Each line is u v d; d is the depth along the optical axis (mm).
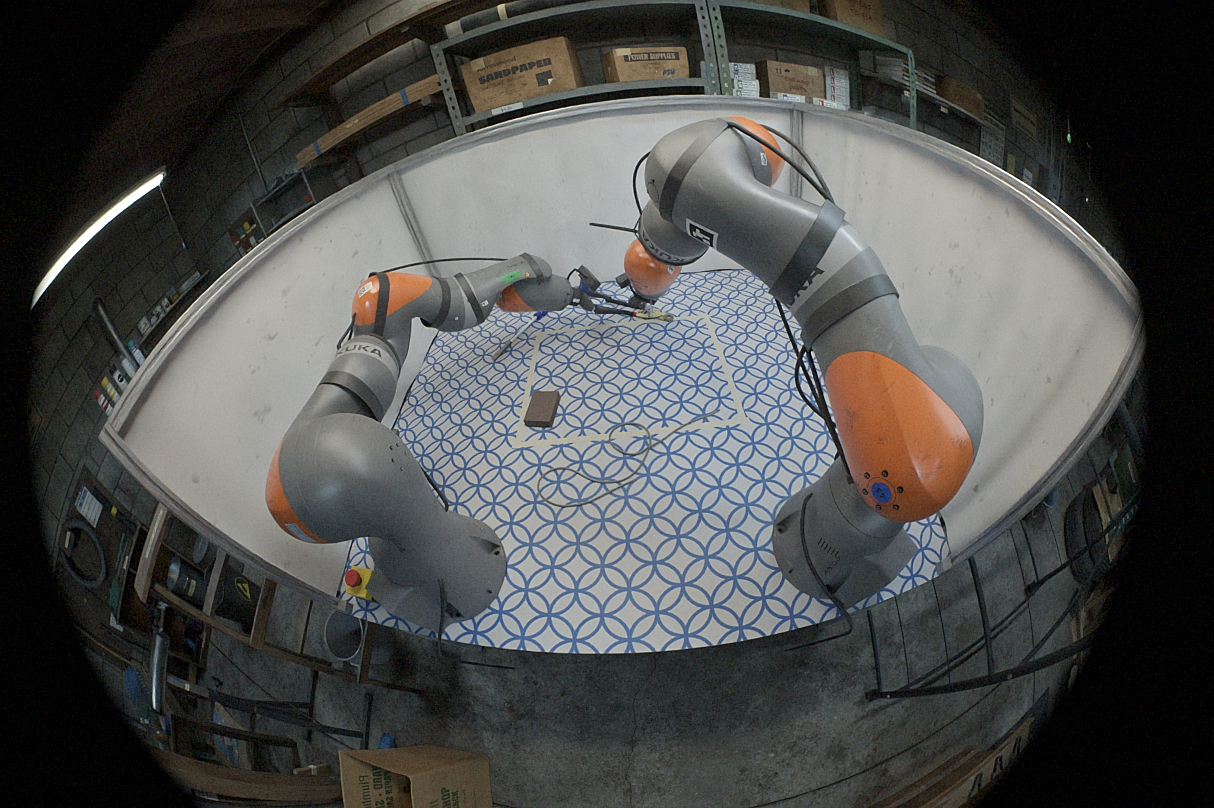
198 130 733
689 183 338
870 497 282
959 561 371
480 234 1175
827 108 571
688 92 1128
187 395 341
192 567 1206
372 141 1259
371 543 494
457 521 594
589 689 1018
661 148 350
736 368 901
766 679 903
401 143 1300
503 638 554
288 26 484
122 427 188
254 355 514
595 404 907
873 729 585
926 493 221
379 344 558
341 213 754
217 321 411
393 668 1112
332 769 677
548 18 721
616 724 905
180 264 1357
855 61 773
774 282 358
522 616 581
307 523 331
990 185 219
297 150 1181
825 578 459
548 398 916
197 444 356
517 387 1005
